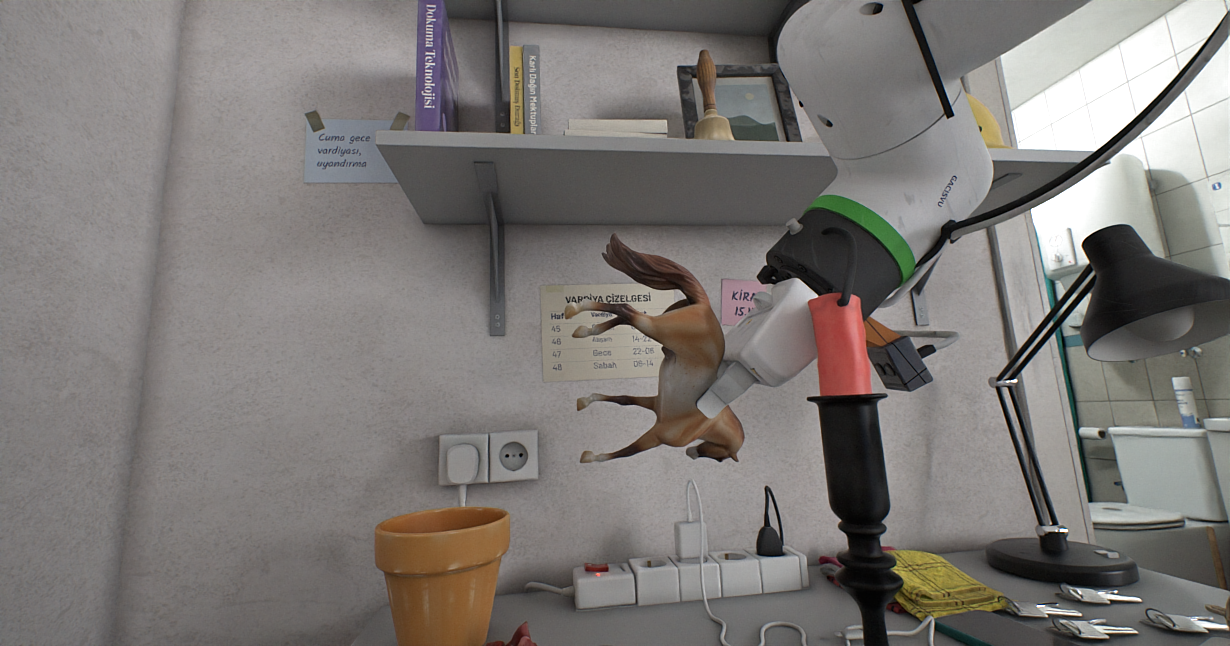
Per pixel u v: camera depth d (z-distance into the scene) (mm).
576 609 649
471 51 873
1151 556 2166
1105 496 2790
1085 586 652
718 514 790
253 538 701
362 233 794
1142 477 2465
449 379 772
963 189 420
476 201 730
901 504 832
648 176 675
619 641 557
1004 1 325
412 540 518
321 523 715
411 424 754
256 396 733
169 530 689
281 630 686
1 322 529
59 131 598
